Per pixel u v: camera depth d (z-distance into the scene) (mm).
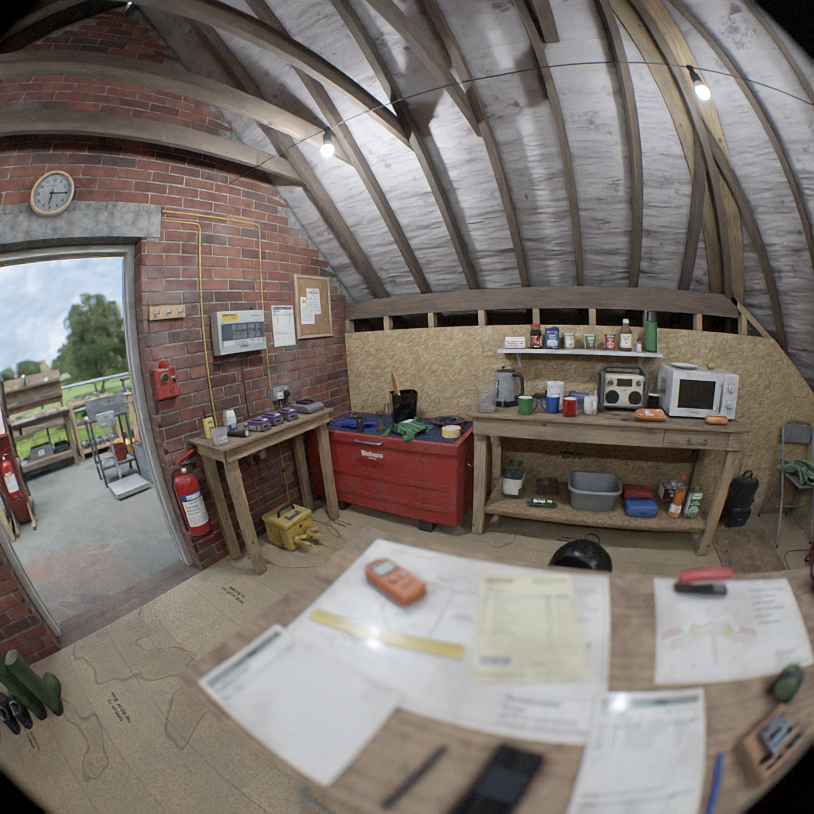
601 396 1703
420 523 2196
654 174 1175
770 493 1307
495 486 2472
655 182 1212
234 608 1452
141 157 1145
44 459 2920
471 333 2403
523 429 1784
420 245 2280
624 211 1477
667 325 2042
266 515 2061
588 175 1389
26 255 803
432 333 2552
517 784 202
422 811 186
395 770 259
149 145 1157
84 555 1625
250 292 2027
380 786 231
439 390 2631
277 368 2301
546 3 518
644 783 123
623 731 233
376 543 845
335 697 391
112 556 1704
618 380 1660
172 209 1424
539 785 195
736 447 1160
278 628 542
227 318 1808
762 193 730
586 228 1700
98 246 1171
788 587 290
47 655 677
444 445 1967
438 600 621
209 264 1723
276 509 2142
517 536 2013
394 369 2786
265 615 579
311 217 2267
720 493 1252
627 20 464
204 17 377
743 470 1517
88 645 898
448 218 1905
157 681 867
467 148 1510
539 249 1980
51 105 491
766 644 215
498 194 1729
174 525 1705
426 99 1290
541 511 1897
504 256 2133
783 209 661
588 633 458
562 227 1766
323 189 2001
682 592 460
